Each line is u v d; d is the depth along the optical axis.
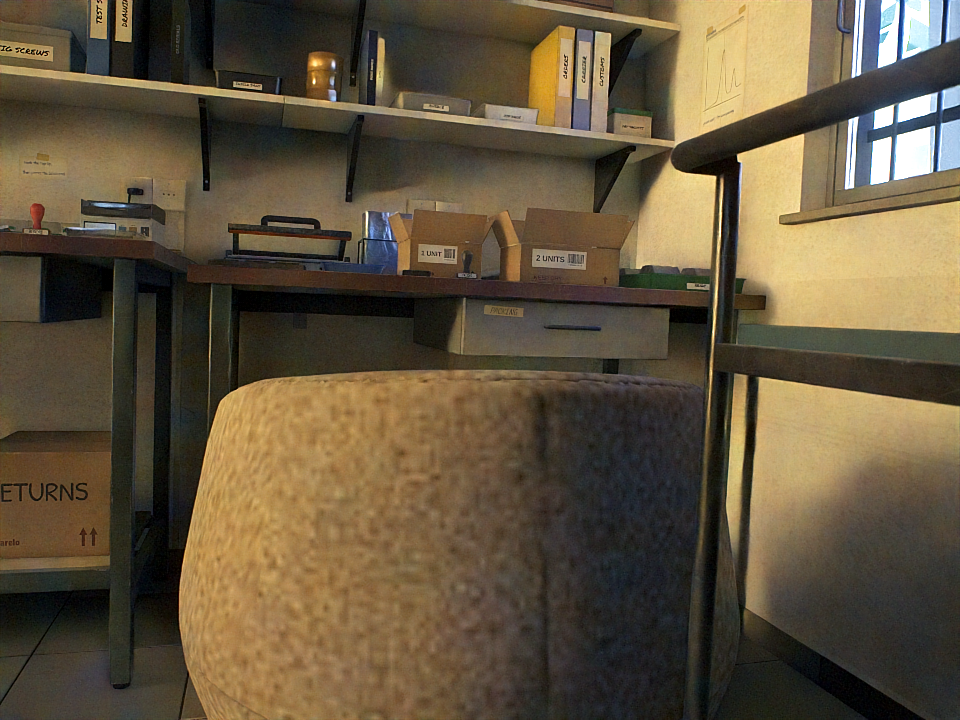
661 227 2.391
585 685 0.710
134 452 1.521
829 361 0.528
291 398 0.777
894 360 0.473
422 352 2.363
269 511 0.767
